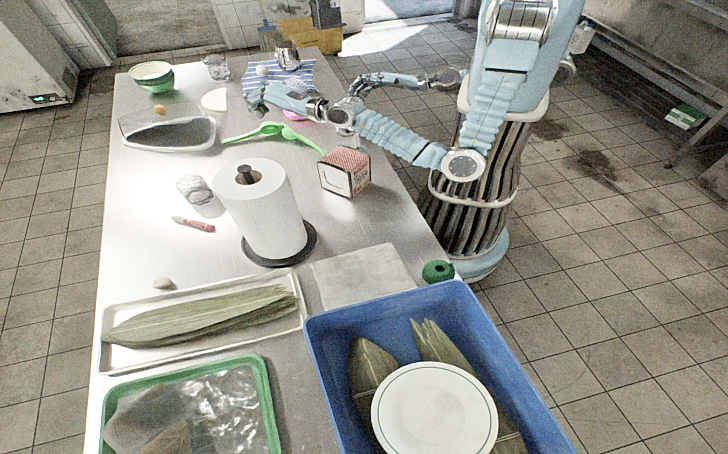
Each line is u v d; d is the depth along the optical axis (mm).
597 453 1349
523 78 722
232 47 3281
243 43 3272
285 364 797
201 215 1064
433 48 3227
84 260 1923
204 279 932
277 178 750
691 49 1900
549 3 697
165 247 996
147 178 1163
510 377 697
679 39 1936
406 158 872
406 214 1050
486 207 1292
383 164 1180
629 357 1559
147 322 824
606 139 2429
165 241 1009
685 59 1940
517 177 1248
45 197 2210
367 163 1038
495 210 1323
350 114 841
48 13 2730
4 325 1708
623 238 1937
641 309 1690
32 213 2133
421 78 1173
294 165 1186
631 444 1364
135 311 881
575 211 2057
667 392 1471
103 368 790
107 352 817
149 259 973
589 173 2238
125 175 1174
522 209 2074
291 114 1304
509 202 1296
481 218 1356
